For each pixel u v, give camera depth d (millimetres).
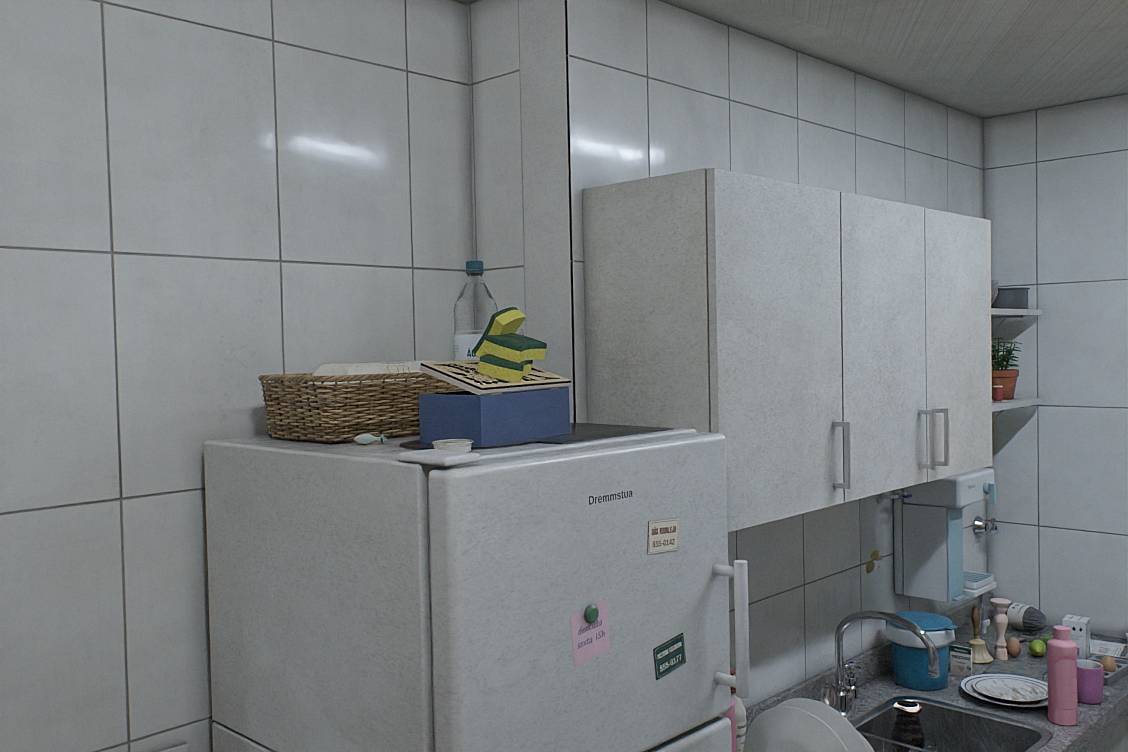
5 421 1524
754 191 1867
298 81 1878
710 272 1790
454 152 2148
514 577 1326
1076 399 3263
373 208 2000
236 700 1654
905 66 2749
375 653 1373
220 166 1768
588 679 1431
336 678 1443
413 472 1298
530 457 1373
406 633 1322
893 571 2979
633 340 1919
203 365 1747
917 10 2280
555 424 1617
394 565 1335
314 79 1902
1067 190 3259
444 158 2129
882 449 2240
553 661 1380
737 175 1827
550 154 2013
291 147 1868
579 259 1994
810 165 2626
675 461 1573
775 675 2520
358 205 1974
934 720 2655
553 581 1379
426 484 1300
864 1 2210
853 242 2139
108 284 1631
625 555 1488
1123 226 3150
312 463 1467
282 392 1645
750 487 1865
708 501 1637
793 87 2562
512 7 2073
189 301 1728
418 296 2082
